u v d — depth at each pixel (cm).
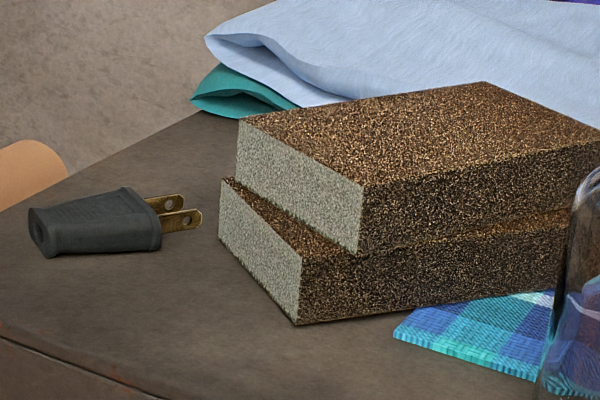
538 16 60.5
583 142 38.9
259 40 49.5
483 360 34.9
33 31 105.4
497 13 60.9
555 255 38.6
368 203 34.5
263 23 49.9
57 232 37.7
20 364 34.6
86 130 106.3
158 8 99.3
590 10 60.2
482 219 37.4
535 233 37.9
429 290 37.1
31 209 38.6
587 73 52.4
